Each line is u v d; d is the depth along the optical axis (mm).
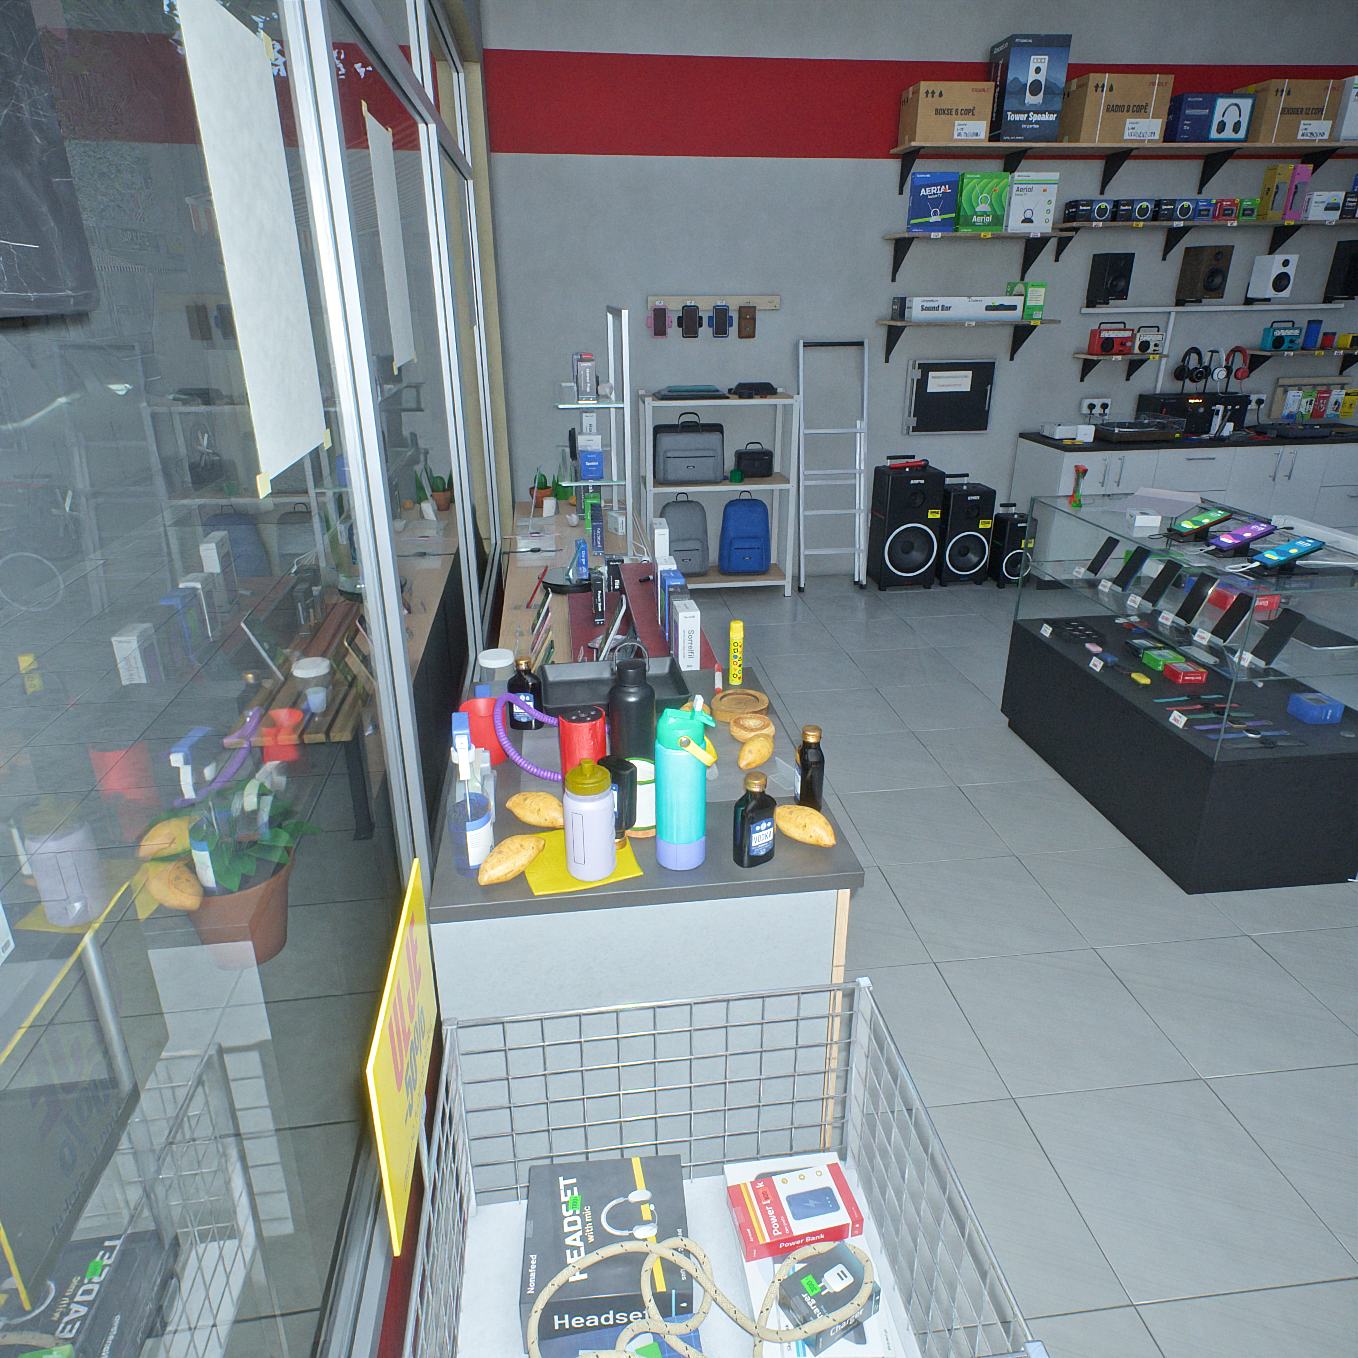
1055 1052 2240
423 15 2761
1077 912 2733
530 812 1459
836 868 1372
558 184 4891
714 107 4859
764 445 5540
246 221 1032
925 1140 2010
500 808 1530
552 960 1347
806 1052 1479
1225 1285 1733
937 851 3023
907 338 5423
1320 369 5837
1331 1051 2252
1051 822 3188
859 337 5384
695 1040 1439
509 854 1330
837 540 5823
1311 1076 2182
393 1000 848
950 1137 2017
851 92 4919
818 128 4960
